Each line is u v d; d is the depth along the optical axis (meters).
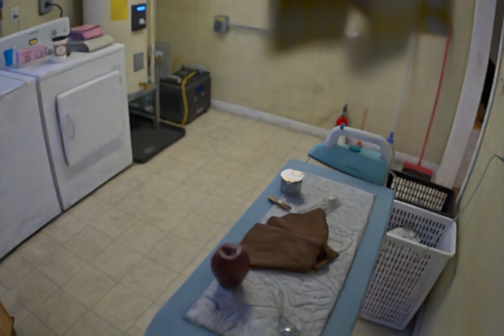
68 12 2.527
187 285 0.749
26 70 1.817
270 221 0.907
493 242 0.941
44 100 1.819
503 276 0.744
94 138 2.228
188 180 2.627
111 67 2.214
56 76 1.841
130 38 2.544
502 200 0.969
